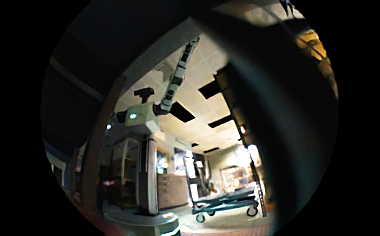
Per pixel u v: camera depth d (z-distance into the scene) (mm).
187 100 3257
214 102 3474
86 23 200
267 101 62
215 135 5445
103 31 253
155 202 681
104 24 235
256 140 80
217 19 118
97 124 246
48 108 233
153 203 655
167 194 2200
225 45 94
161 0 225
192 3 208
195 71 2523
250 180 5668
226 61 139
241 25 81
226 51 107
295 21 92
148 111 923
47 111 241
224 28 94
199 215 1002
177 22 268
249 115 90
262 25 66
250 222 605
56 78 172
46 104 214
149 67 403
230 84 119
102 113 272
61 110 268
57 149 428
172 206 2172
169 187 2366
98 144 227
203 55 2225
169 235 386
